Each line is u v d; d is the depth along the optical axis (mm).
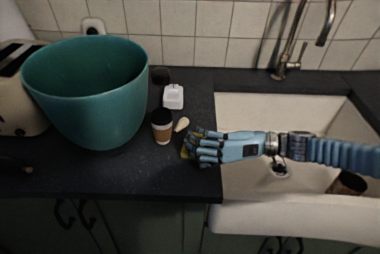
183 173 667
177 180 650
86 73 776
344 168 505
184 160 698
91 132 595
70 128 586
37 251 1019
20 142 735
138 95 607
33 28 967
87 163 684
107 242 938
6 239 926
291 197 663
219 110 1035
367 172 475
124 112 595
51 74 693
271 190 892
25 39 791
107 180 647
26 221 839
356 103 937
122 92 550
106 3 893
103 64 777
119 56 755
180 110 853
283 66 962
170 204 743
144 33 965
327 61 1027
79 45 723
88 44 731
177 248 983
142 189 629
